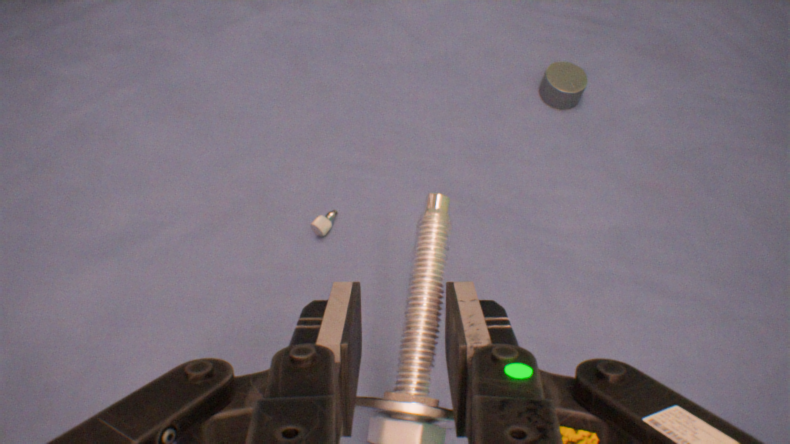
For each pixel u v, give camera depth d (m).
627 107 0.430
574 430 0.105
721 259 0.371
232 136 0.397
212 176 0.380
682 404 0.098
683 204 0.390
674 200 0.392
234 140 0.395
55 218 0.359
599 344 0.338
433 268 0.156
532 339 0.338
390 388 0.319
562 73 0.419
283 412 0.089
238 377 0.117
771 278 0.366
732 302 0.356
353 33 0.452
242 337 0.329
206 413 0.103
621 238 0.375
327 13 0.461
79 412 0.303
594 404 0.103
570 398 0.109
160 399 0.101
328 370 0.110
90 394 0.308
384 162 0.393
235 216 0.367
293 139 0.399
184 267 0.347
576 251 0.368
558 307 0.348
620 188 0.394
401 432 0.138
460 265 0.359
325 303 0.150
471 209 0.379
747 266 0.370
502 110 0.422
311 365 0.112
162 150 0.388
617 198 0.390
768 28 0.484
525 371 0.108
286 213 0.370
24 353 0.317
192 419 0.100
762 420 0.321
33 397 0.305
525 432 0.084
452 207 0.379
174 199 0.370
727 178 0.403
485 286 0.353
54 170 0.376
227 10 0.457
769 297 0.359
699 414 0.095
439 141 0.405
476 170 0.394
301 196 0.376
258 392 0.112
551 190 0.390
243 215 0.367
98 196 0.368
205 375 0.107
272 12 0.459
